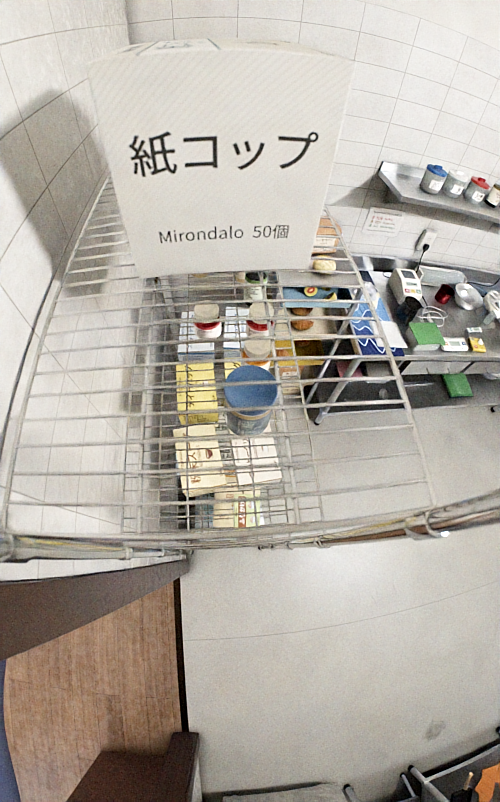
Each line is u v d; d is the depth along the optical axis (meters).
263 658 1.427
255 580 1.621
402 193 0.935
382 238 1.355
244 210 0.295
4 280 0.286
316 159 0.246
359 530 0.395
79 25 0.311
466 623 1.452
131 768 1.019
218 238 0.325
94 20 0.355
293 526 0.244
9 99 0.223
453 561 1.634
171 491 1.370
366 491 1.848
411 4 0.455
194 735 1.193
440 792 0.846
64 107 0.348
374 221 1.264
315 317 0.341
